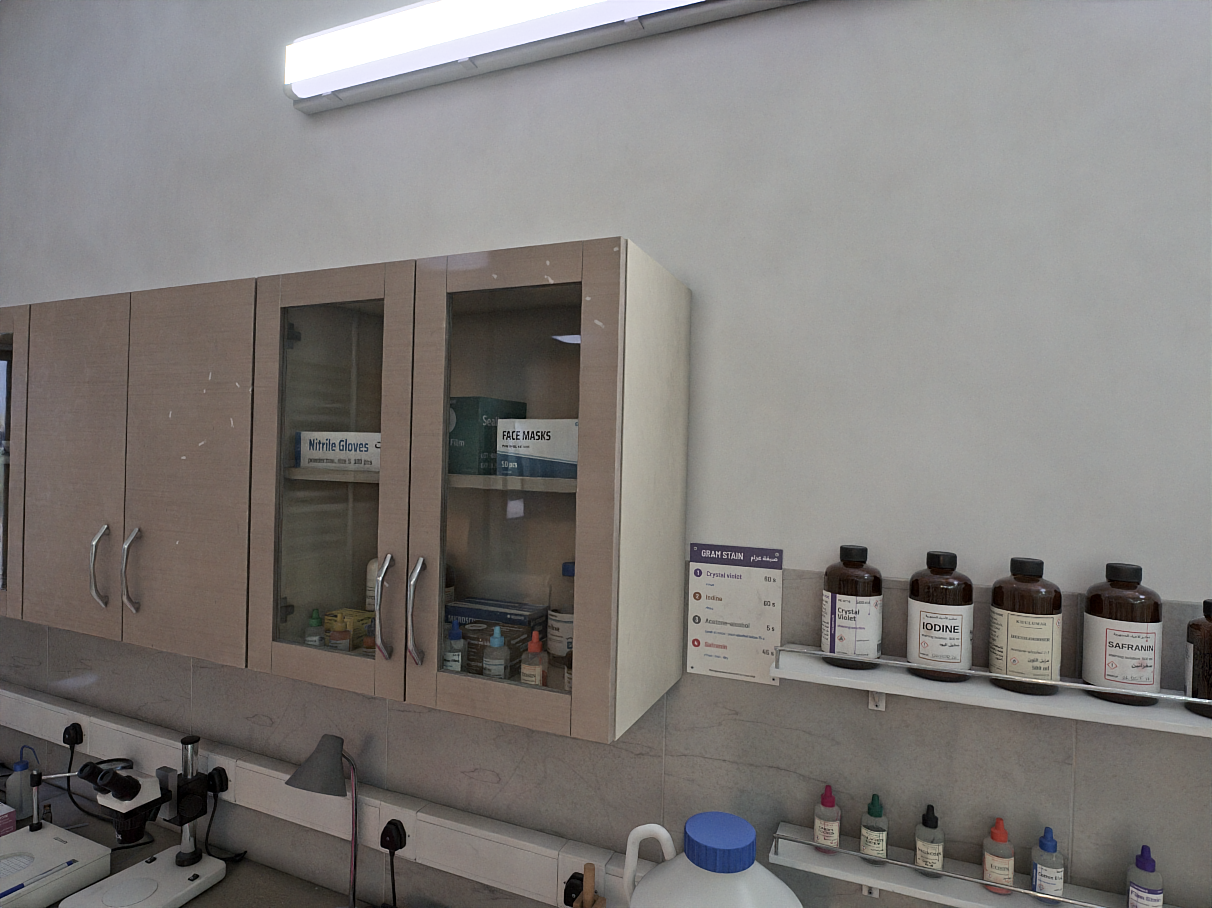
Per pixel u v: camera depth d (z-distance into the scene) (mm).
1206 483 903
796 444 1114
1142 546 930
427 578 1007
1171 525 918
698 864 821
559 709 920
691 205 1188
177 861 1492
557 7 1195
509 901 1314
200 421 1202
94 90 1856
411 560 1019
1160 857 916
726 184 1164
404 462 1026
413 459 1019
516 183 1325
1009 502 994
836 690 1085
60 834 1546
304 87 1436
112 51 1828
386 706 1434
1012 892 936
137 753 1678
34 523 1398
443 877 1374
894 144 1060
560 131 1289
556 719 922
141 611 1260
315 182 1530
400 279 1033
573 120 1279
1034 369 984
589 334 909
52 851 1479
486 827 1297
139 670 1750
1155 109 929
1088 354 958
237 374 1167
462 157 1375
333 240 1506
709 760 1164
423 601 1009
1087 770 951
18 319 1430
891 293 1060
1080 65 964
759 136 1143
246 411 1158
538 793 1291
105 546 1304
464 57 1306
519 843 1254
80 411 1340
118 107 1813
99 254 1835
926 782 1032
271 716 1564
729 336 1159
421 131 1416
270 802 1499
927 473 1037
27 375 1417
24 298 1973
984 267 1010
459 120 1379
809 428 1106
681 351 1138
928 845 966
